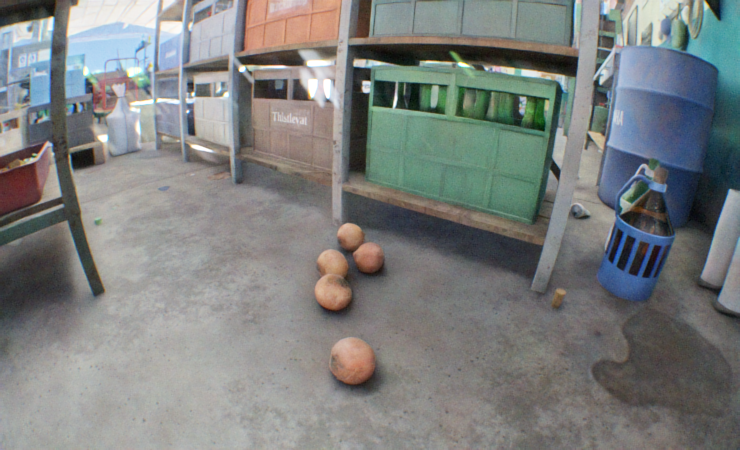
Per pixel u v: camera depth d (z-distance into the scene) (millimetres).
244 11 1057
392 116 852
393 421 367
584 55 529
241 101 1213
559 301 627
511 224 732
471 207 801
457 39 648
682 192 1079
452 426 363
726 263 626
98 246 599
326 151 993
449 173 812
